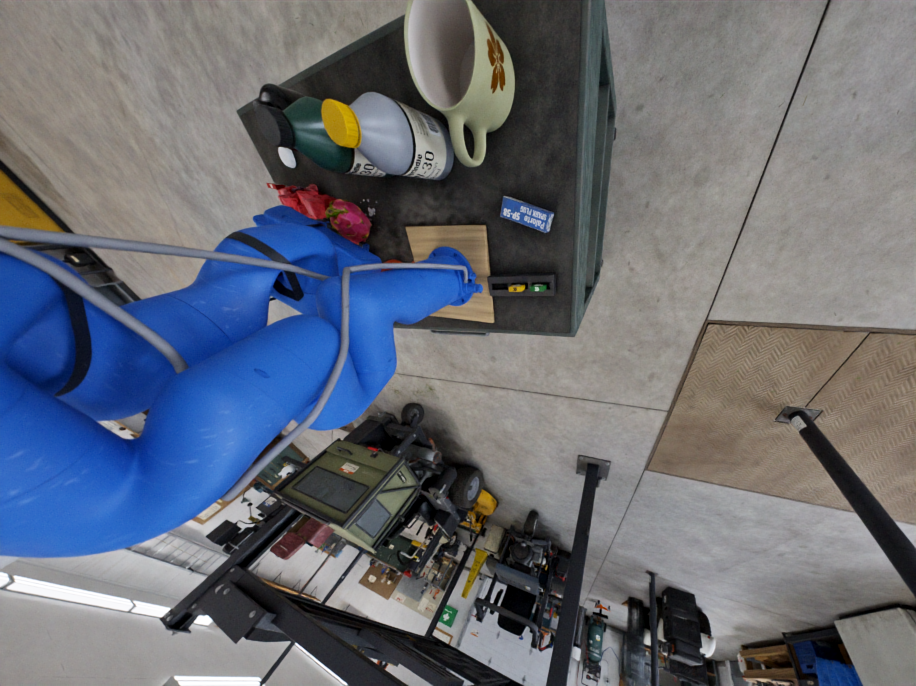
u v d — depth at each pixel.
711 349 1.144
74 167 1.899
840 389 1.050
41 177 2.168
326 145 0.327
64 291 0.149
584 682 5.157
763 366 1.108
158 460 0.167
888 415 1.043
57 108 1.554
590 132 0.372
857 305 0.866
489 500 2.979
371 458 1.782
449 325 0.643
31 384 0.127
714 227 0.878
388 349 0.382
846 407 1.086
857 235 0.761
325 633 1.275
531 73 0.313
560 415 1.791
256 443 0.204
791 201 0.769
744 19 0.594
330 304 0.297
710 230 0.887
